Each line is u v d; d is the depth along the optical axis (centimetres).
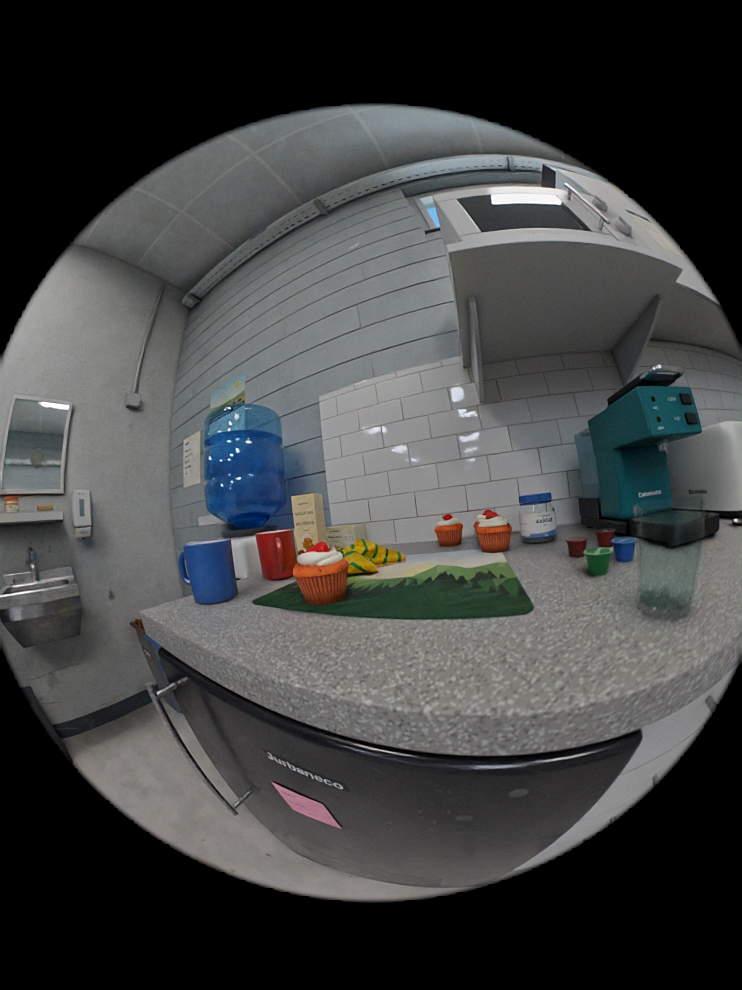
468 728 9.5
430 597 27.2
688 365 33.3
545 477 58.3
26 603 27.2
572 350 50.6
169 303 115.5
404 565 44.9
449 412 67.6
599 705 6.9
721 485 17.9
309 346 86.9
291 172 57.8
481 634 17.3
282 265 95.2
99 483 86.0
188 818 24.0
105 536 87.1
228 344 108.1
